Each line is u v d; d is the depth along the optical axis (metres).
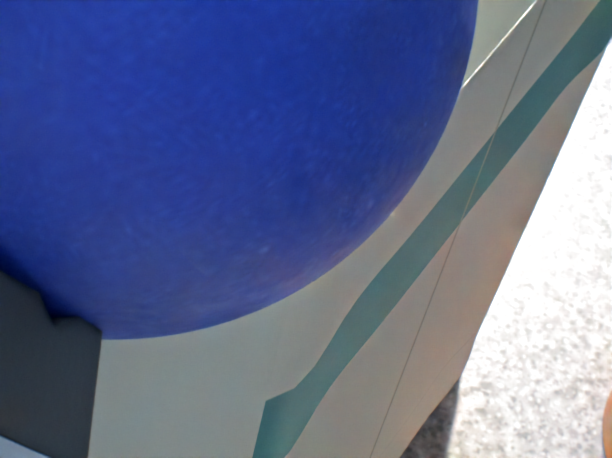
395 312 0.232
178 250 0.083
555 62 0.236
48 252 0.082
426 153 0.095
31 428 0.083
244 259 0.086
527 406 0.377
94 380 0.090
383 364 0.252
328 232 0.089
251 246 0.085
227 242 0.084
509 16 0.292
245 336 0.173
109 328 0.091
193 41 0.076
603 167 0.434
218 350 0.179
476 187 0.235
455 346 0.341
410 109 0.089
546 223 0.417
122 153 0.078
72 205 0.080
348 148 0.085
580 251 0.412
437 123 0.094
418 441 0.366
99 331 0.091
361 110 0.084
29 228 0.081
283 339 0.173
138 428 0.212
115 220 0.081
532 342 0.390
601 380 0.385
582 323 0.396
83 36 0.075
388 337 0.240
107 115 0.077
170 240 0.082
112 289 0.086
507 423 0.373
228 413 0.189
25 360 0.083
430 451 0.365
